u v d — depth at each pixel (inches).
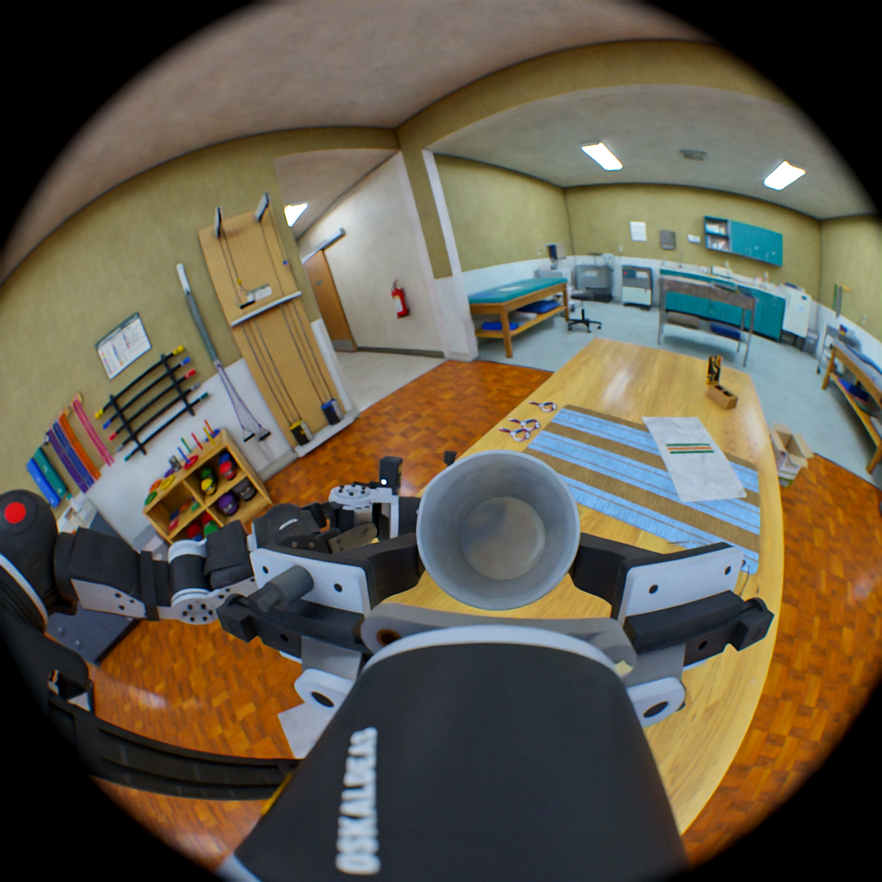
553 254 167.30
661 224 125.12
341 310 176.11
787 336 91.60
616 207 140.29
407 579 4.60
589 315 162.69
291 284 69.88
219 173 35.57
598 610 12.63
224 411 68.86
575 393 30.81
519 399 90.70
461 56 21.81
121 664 24.30
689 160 51.71
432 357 143.30
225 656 35.68
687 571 2.05
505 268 139.36
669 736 5.42
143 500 51.85
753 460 15.95
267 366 72.13
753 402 21.51
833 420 36.90
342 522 11.52
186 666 31.57
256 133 33.97
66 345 20.65
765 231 60.19
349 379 146.83
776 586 8.01
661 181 97.14
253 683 31.64
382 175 85.21
